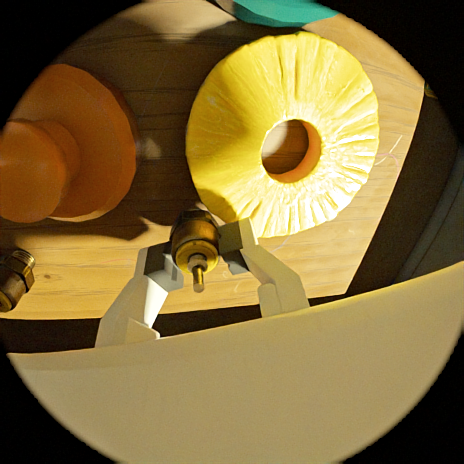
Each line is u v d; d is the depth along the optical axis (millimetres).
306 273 152
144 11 62
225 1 57
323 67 71
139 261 94
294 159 103
